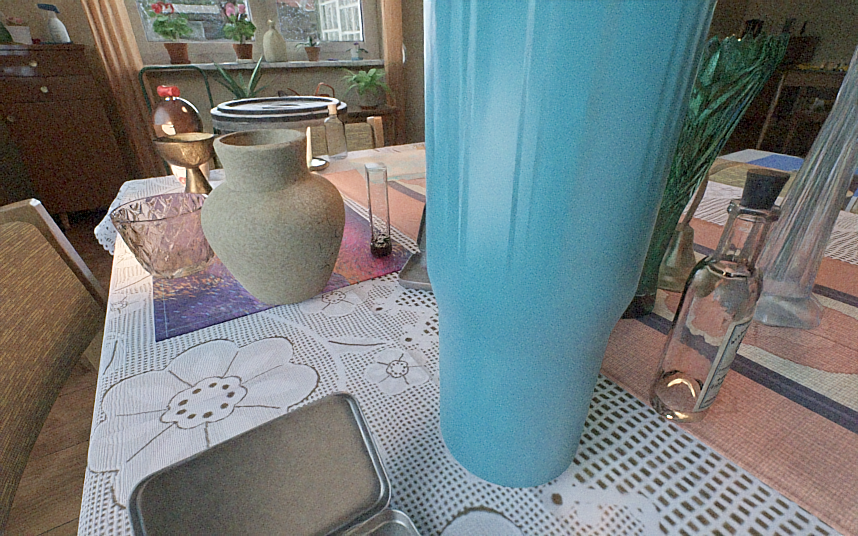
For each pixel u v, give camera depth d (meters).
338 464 0.188
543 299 0.135
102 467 0.209
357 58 3.165
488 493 0.196
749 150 2.048
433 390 0.255
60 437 1.129
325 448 0.189
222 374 0.269
